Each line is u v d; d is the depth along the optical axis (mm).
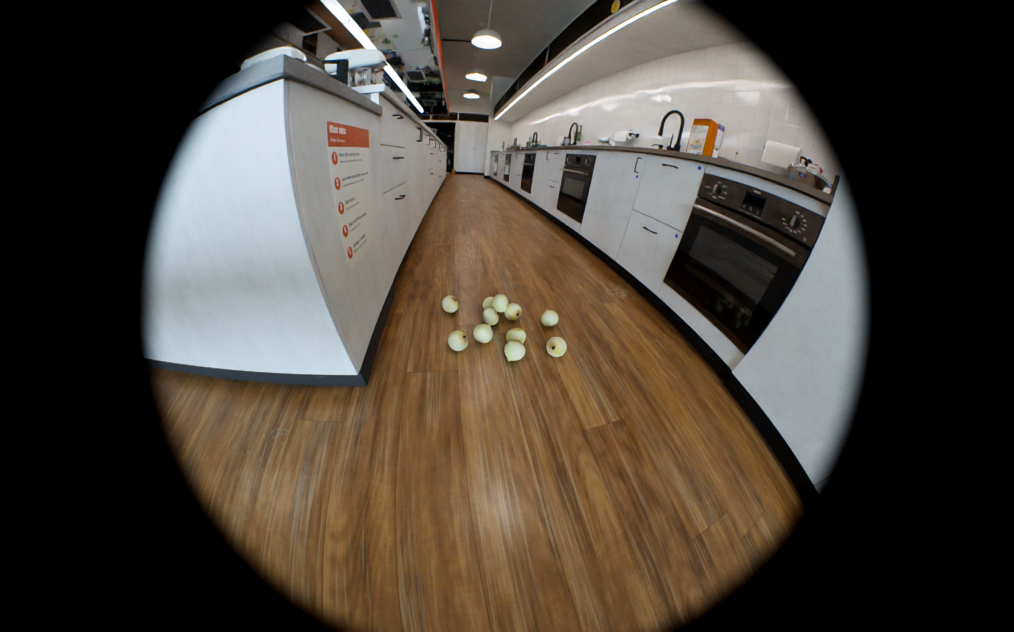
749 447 528
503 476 512
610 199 1540
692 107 1127
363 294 671
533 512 440
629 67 1570
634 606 226
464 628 204
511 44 3280
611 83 1924
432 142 2326
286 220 316
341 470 445
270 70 142
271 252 339
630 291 1423
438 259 1504
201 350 399
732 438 572
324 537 297
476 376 773
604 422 660
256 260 335
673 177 970
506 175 4731
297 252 358
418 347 850
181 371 438
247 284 355
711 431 609
